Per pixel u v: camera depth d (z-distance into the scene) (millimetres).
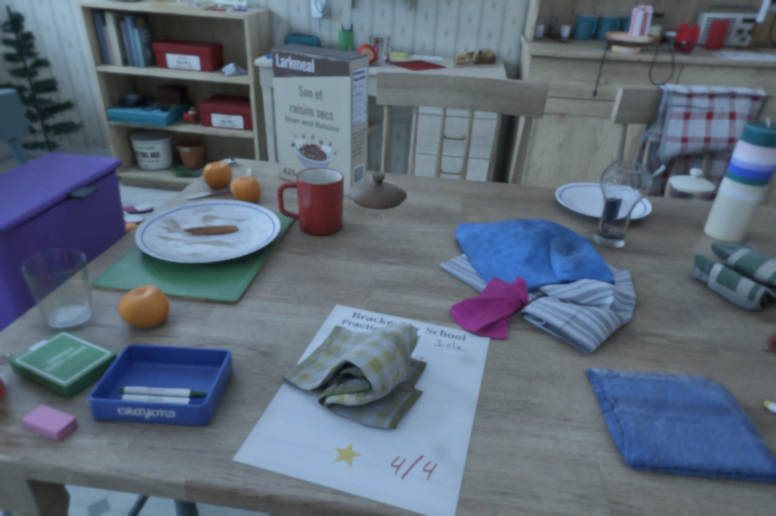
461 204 1084
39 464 517
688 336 732
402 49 2681
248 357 655
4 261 781
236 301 750
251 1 2675
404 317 740
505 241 891
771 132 890
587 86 2243
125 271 800
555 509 494
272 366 643
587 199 1114
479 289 804
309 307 751
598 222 1036
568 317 708
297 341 685
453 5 2555
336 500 492
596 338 695
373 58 2332
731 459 540
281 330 703
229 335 690
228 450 535
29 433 545
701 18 2371
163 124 2725
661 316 770
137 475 508
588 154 2379
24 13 2869
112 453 527
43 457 521
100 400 546
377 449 542
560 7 2491
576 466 537
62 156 972
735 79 2160
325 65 995
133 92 2962
